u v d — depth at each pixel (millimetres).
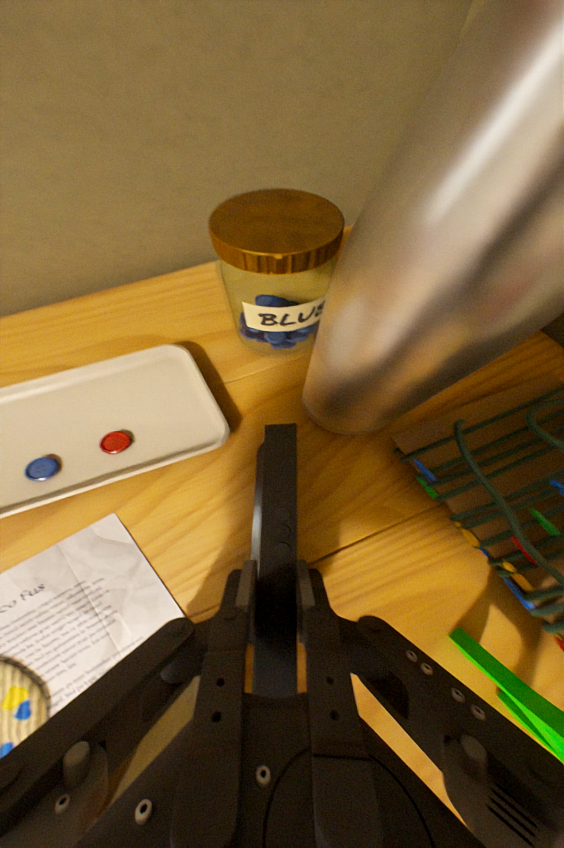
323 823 52
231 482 211
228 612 111
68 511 203
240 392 243
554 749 124
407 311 75
